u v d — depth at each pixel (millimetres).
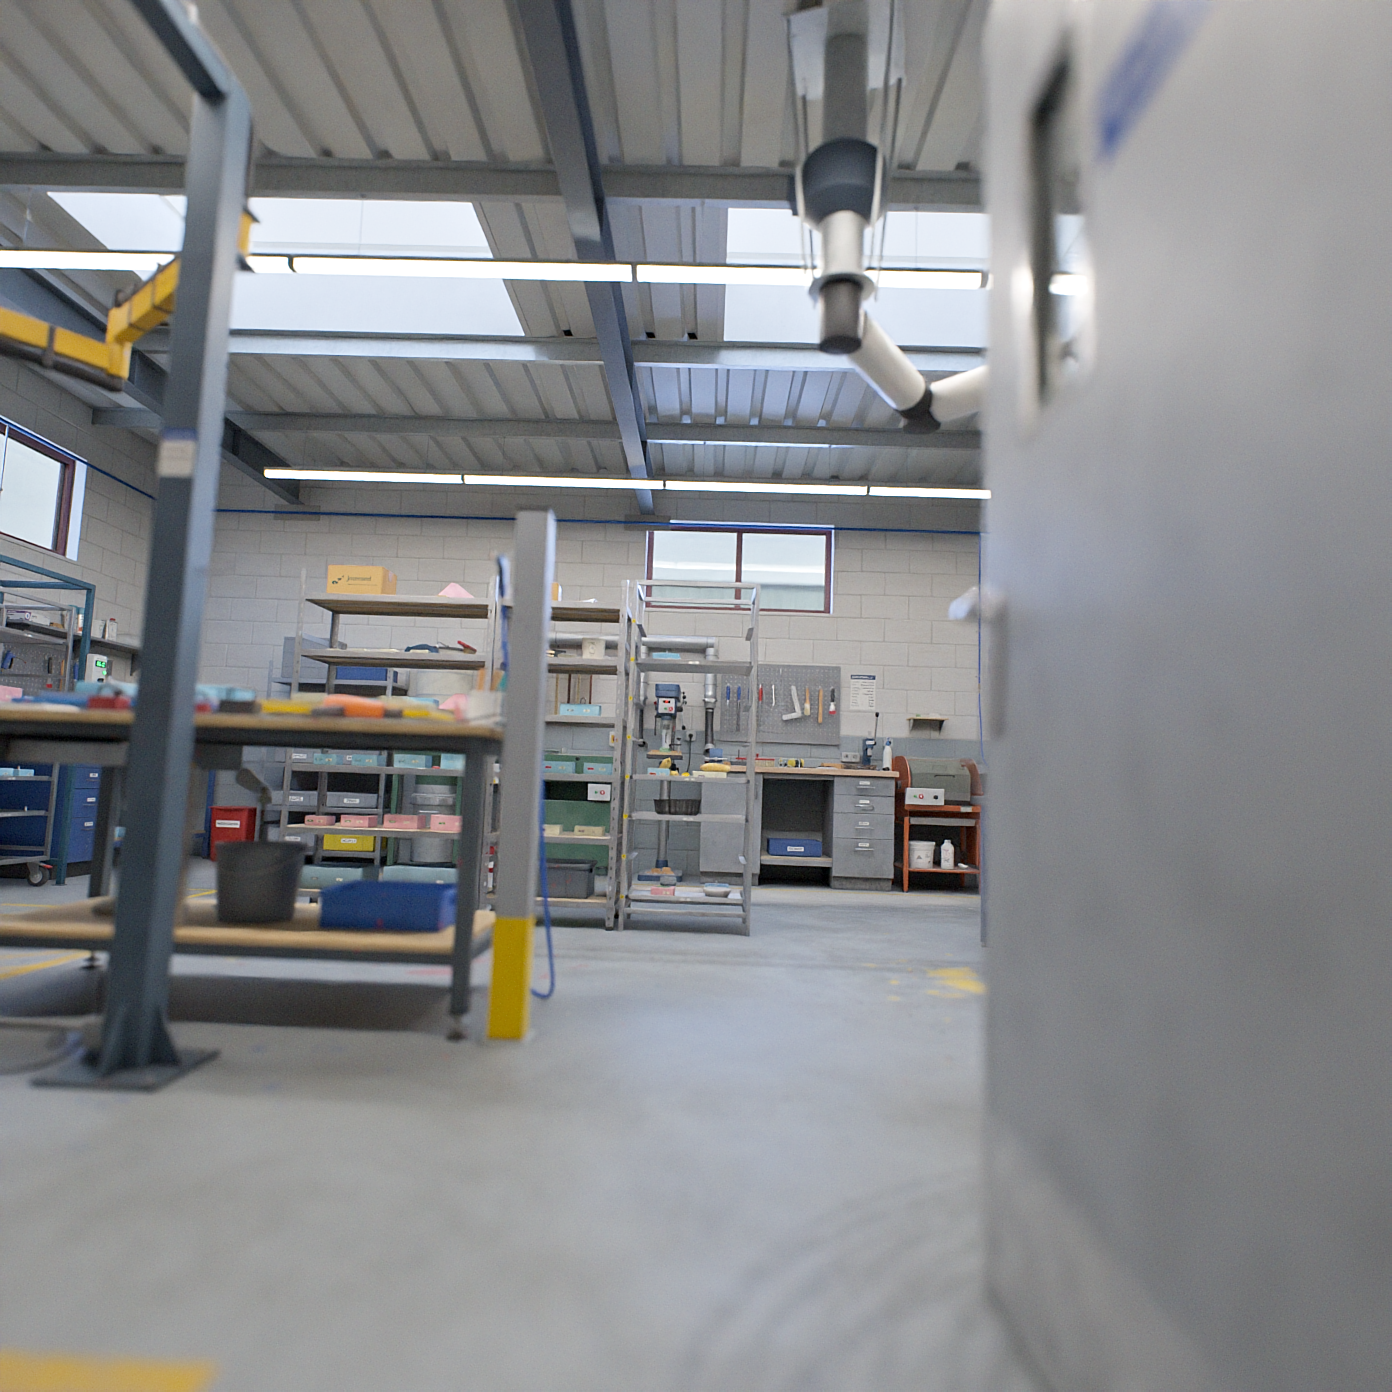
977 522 7683
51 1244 1398
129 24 3243
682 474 7746
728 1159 1808
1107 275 1056
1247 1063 736
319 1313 1245
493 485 7802
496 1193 1624
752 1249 1460
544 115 3123
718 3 3067
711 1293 1330
